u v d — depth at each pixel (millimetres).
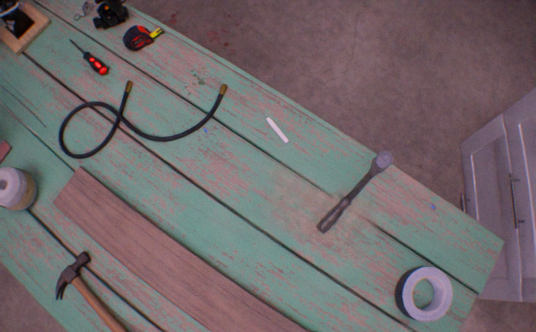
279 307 772
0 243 800
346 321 763
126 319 758
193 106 914
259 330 735
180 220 828
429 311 722
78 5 1019
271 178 859
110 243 786
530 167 1156
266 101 918
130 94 923
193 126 886
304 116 907
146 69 946
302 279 791
